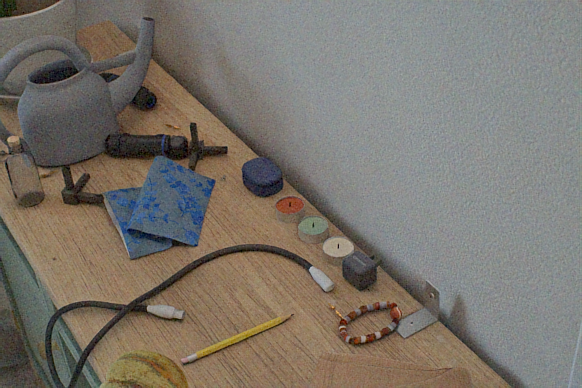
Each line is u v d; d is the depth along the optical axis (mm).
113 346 1001
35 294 1375
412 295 1071
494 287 913
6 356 2000
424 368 928
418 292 1055
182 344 996
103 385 856
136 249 1118
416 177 964
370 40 942
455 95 849
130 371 850
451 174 904
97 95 1261
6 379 2032
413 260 1037
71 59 1243
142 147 1272
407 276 1064
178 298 1055
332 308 1019
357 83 998
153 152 1274
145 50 1295
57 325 1282
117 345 1001
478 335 974
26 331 1828
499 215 860
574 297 807
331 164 1127
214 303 1044
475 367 943
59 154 1269
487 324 950
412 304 1022
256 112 1270
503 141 812
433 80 871
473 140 851
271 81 1189
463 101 842
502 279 895
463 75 827
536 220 813
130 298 1060
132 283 1080
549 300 841
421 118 914
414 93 908
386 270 1105
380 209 1060
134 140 1274
